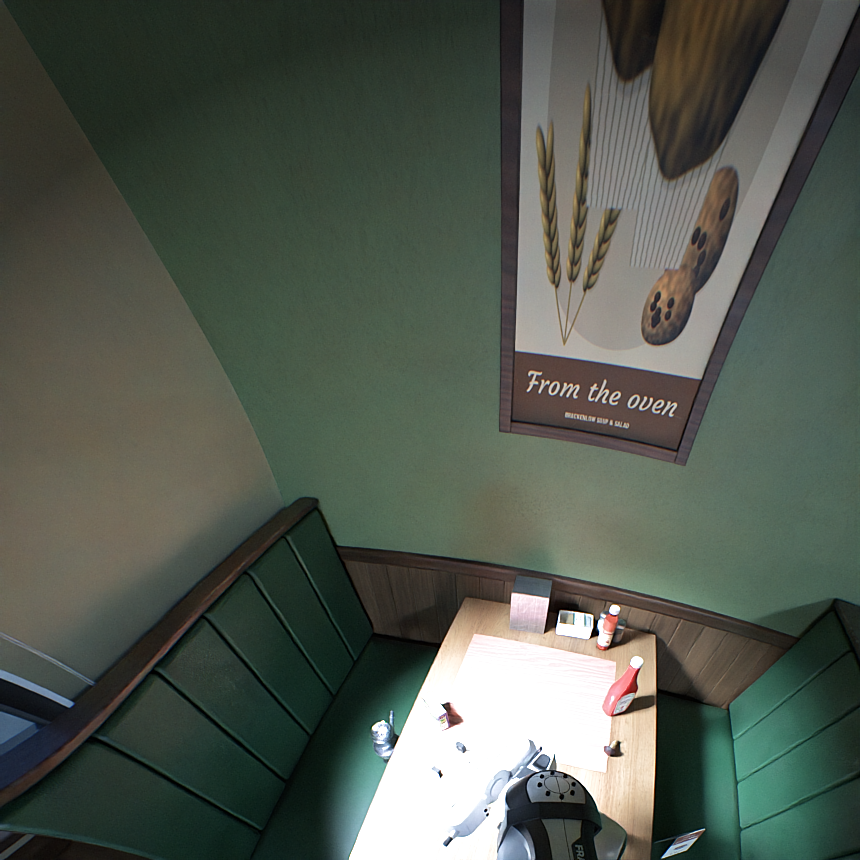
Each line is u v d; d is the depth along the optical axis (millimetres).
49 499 595
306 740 1260
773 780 1095
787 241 531
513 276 579
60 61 616
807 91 481
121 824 670
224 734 918
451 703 1062
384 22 510
